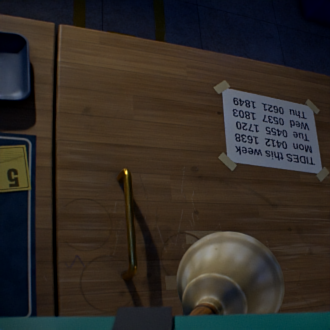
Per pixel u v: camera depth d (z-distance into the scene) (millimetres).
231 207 805
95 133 729
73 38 766
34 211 644
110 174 719
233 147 849
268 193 852
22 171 653
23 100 689
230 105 878
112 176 720
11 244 614
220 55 909
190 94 843
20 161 656
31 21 738
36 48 727
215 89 873
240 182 831
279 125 920
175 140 796
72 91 734
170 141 790
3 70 685
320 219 891
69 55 752
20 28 725
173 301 699
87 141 718
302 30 2500
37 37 734
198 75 866
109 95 763
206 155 816
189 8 2162
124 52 805
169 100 817
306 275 832
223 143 842
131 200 677
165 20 2068
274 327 56
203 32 2152
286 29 2439
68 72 741
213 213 784
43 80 715
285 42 2400
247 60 939
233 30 2249
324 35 2577
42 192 659
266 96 931
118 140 745
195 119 830
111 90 768
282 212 853
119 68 790
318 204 901
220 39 2188
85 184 694
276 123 918
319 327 56
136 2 2024
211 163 815
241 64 928
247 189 833
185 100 833
